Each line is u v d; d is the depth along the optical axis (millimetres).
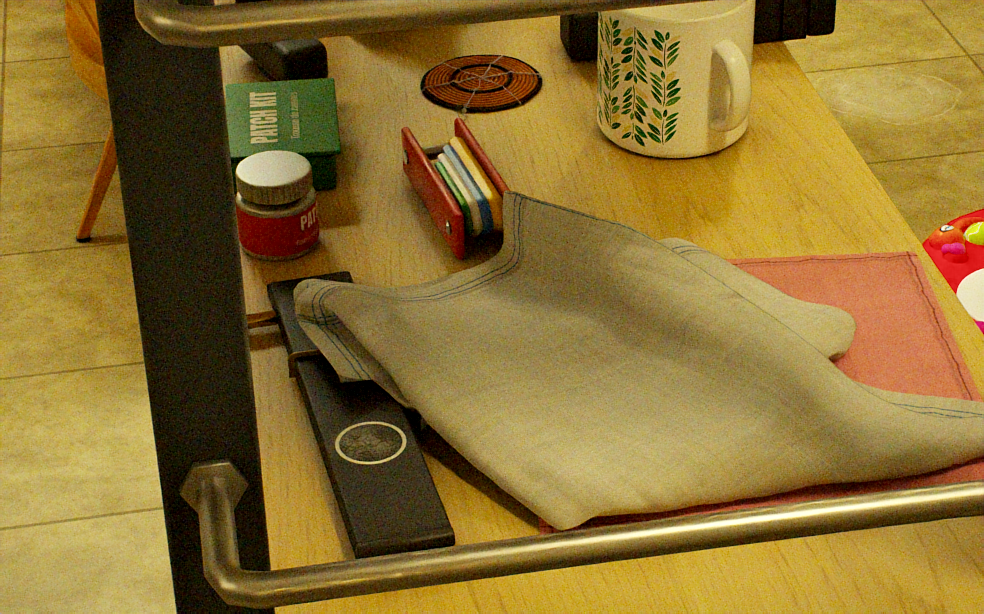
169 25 567
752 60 1288
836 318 1013
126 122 648
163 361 696
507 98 1244
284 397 994
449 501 924
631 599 867
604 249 1033
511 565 685
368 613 863
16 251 2909
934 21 3480
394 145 1204
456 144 1149
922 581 875
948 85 3285
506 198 1081
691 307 992
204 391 706
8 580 2319
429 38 1323
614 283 1023
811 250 1098
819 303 1053
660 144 1177
